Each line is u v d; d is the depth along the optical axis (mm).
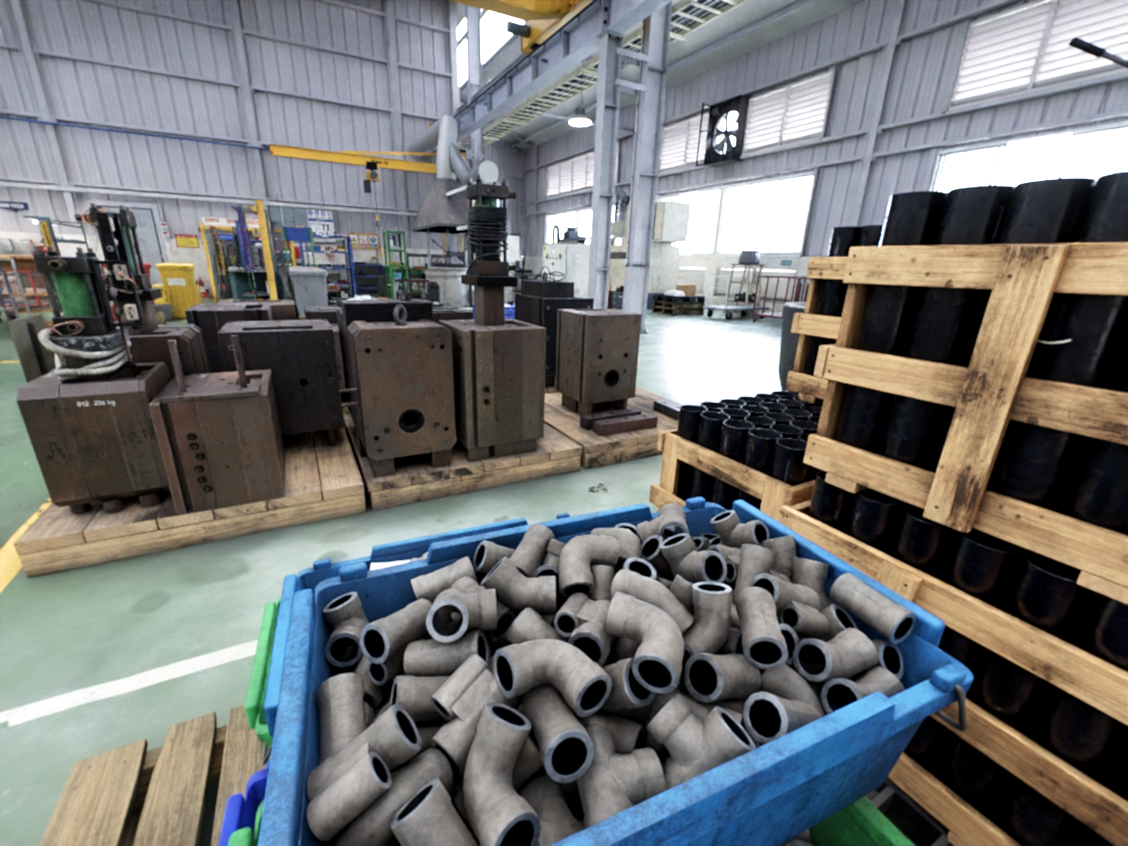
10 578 1651
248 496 1911
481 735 357
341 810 320
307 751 370
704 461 1358
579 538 556
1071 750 692
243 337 2180
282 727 364
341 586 561
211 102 11781
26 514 2052
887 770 514
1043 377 684
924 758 880
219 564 1760
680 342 7391
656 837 315
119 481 1778
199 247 12363
